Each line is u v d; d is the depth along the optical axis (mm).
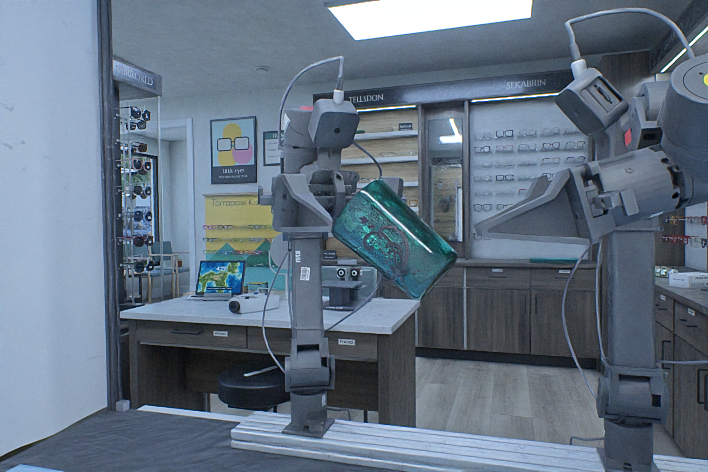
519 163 4132
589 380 3446
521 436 2573
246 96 4918
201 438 866
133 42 3566
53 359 892
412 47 3742
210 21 3211
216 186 5054
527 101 4098
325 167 555
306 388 813
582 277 3628
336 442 776
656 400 657
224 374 2022
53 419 891
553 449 743
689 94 347
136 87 2434
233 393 1915
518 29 3413
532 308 3741
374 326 1774
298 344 797
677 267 3281
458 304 3873
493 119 4185
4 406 815
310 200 481
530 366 3790
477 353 3954
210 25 3277
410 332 2195
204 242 5119
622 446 671
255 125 4878
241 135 4933
